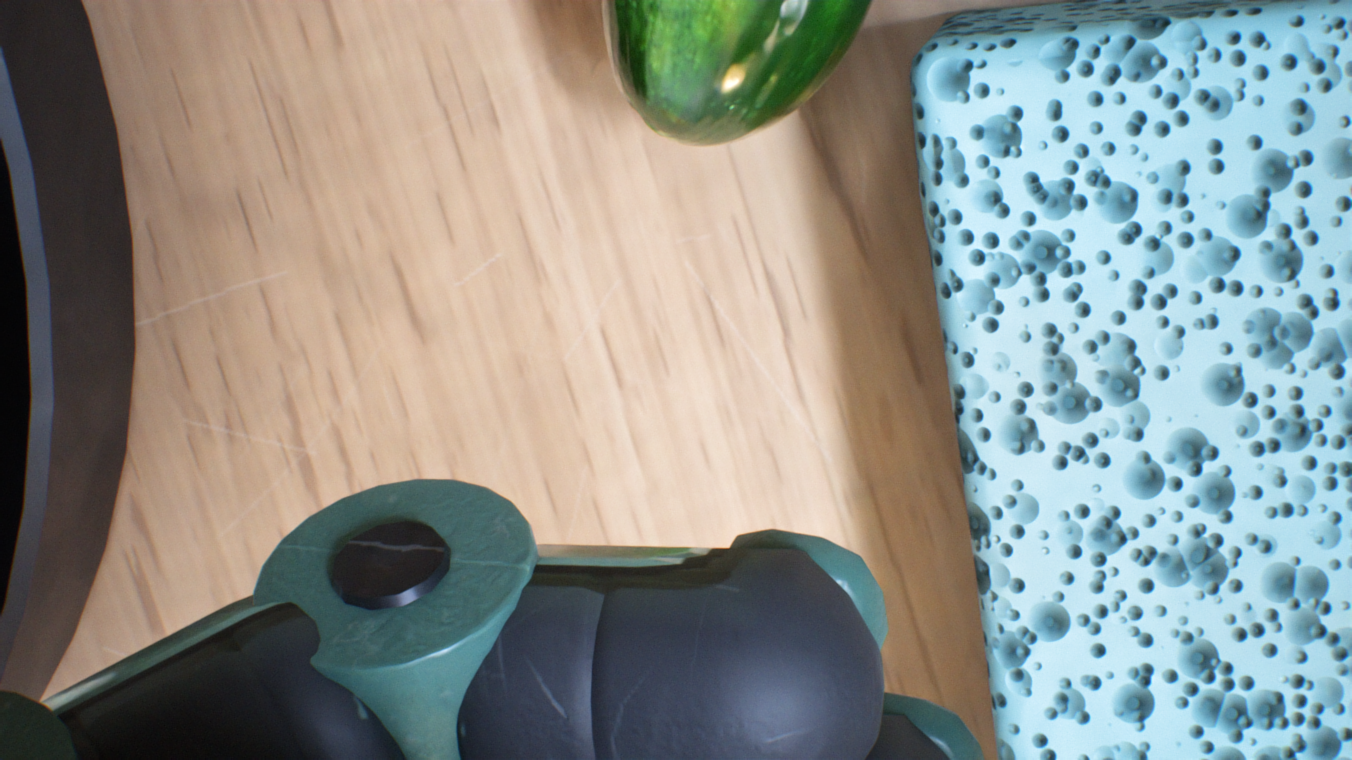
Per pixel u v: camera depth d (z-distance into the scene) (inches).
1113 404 8.25
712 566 3.78
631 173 9.47
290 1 9.58
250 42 9.66
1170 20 7.96
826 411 9.55
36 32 9.25
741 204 9.40
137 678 3.74
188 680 3.71
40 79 9.23
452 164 9.61
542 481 9.89
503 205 9.61
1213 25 7.88
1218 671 8.42
